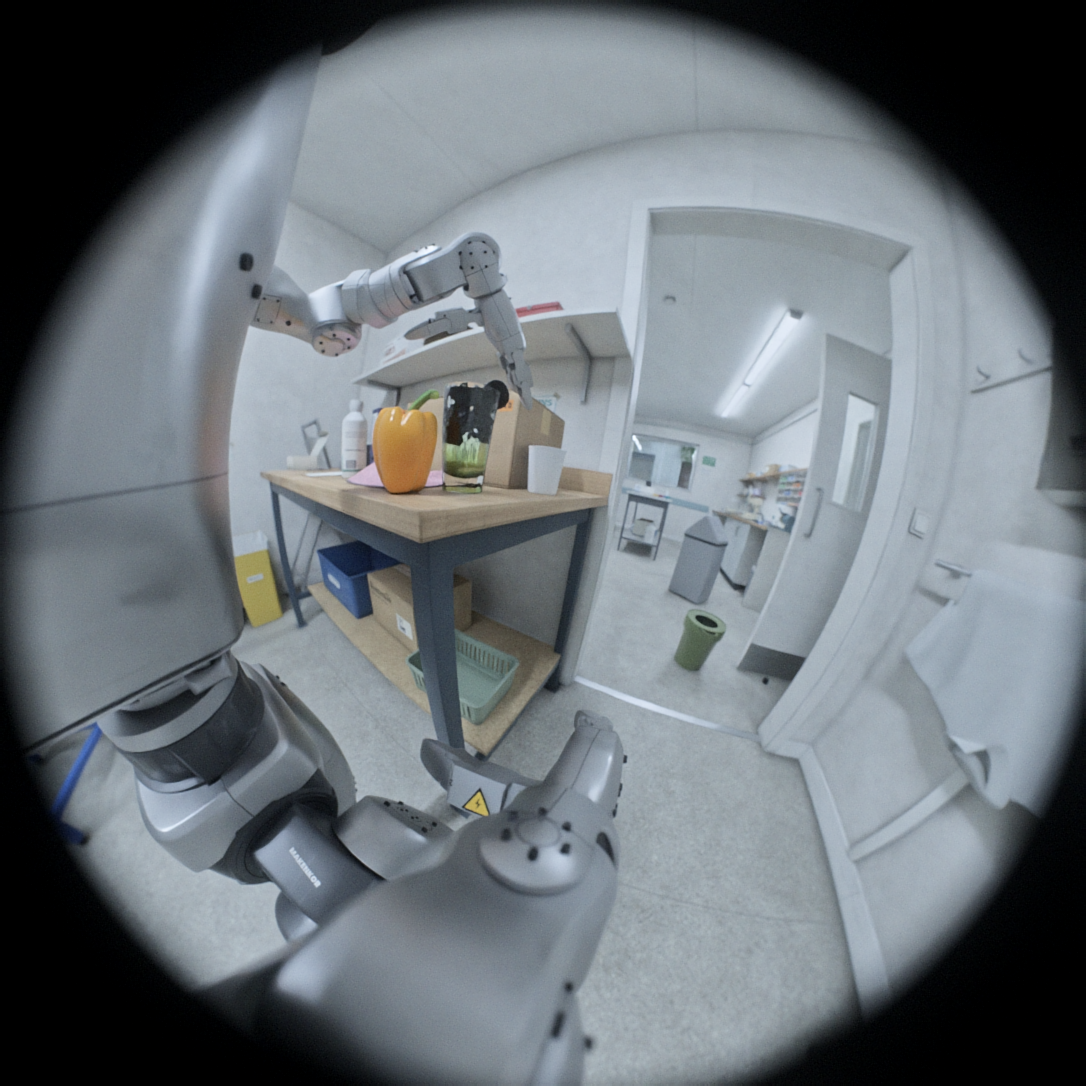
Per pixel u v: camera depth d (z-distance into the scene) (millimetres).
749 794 564
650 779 680
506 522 312
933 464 270
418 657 731
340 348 190
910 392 266
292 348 855
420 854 92
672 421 4747
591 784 94
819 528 927
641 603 2073
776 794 535
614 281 603
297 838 60
